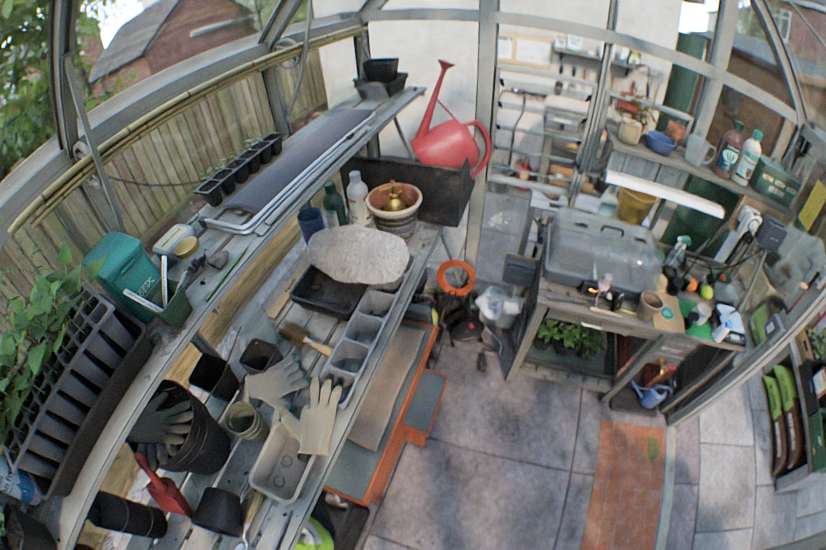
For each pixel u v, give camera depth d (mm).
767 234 839
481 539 1298
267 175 793
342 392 920
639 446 1512
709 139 3561
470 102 3027
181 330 502
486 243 2741
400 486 1520
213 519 554
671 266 1321
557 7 2052
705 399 1266
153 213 2146
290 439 817
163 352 470
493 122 1380
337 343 950
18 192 295
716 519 1054
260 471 703
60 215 1359
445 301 1798
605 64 999
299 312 1126
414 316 1489
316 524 1014
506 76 2705
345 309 1092
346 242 1024
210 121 2428
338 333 1062
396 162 1244
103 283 446
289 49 736
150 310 452
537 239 1864
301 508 689
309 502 702
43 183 345
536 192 1779
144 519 526
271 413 873
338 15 1226
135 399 405
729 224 989
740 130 759
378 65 1159
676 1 1516
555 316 1367
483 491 1476
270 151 888
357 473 1064
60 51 205
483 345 2091
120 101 539
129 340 434
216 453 702
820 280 582
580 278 1290
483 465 1574
